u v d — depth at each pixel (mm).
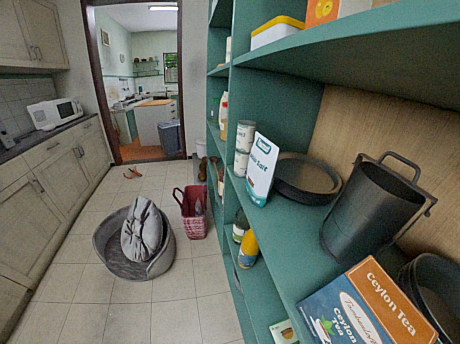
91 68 1250
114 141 1898
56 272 702
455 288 118
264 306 434
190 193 1325
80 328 498
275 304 439
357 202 208
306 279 228
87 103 1451
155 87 4248
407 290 132
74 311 556
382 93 276
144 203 985
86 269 793
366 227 194
